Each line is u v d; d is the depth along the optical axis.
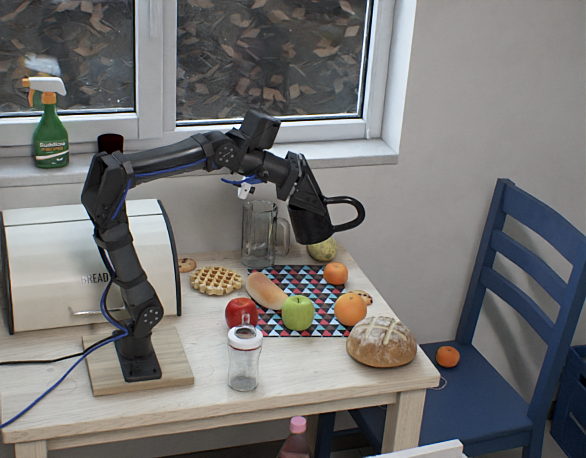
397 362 2.045
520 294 2.479
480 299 2.658
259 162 1.942
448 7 2.432
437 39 2.461
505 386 2.535
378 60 2.572
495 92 2.580
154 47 2.358
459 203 2.703
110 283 1.949
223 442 2.829
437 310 2.847
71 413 1.870
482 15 2.469
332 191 2.567
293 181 1.939
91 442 1.925
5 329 2.125
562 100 2.653
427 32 2.445
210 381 1.993
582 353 2.974
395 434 2.129
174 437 2.769
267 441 2.873
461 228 2.742
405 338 2.065
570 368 2.955
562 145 2.719
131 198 2.407
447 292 2.829
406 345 2.055
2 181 2.292
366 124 2.646
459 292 2.842
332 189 2.564
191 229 2.494
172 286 2.195
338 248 2.577
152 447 2.762
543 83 2.611
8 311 2.086
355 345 2.062
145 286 1.936
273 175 1.954
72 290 2.128
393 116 2.588
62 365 2.014
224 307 2.266
